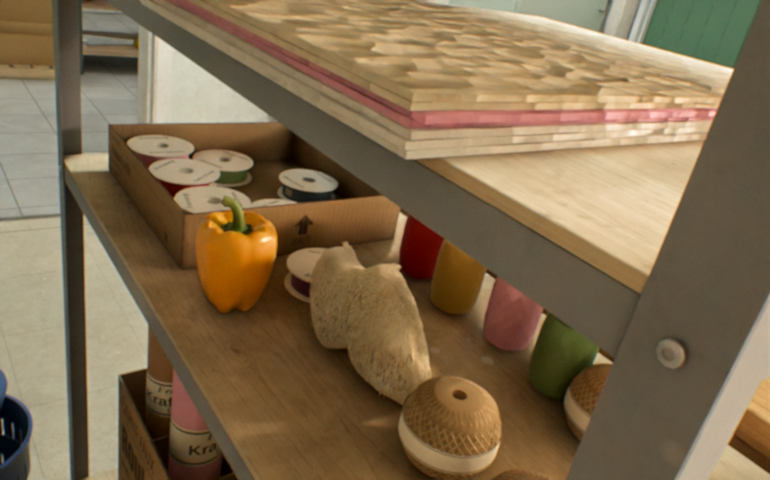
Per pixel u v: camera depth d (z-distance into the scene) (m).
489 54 0.404
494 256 0.269
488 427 0.515
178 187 0.852
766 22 0.172
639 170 0.333
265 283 0.695
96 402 1.674
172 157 0.932
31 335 1.865
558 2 2.864
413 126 0.275
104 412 1.648
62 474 1.455
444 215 0.291
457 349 0.719
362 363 0.610
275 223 0.809
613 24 3.118
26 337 1.853
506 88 0.308
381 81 0.279
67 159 0.994
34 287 2.079
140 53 2.519
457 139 0.291
